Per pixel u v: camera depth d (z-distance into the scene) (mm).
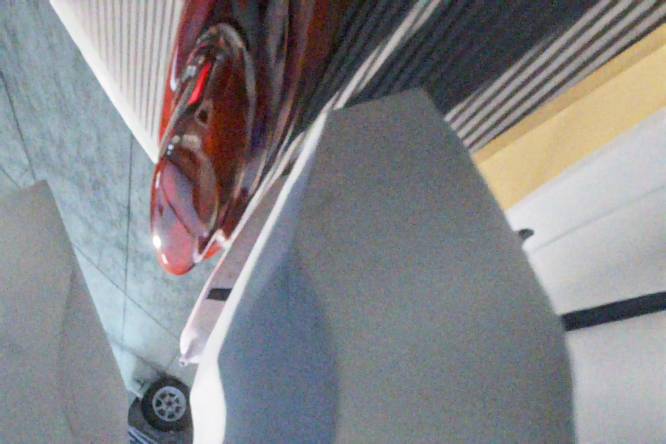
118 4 165
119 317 1615
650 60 120
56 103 918
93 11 172
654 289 106
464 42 130
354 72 140
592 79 128
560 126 129
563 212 133
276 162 163
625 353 100
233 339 52
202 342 150
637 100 124
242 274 61
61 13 185
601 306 120
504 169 137
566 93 131
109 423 64
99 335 52
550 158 133
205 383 77
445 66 134
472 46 130
